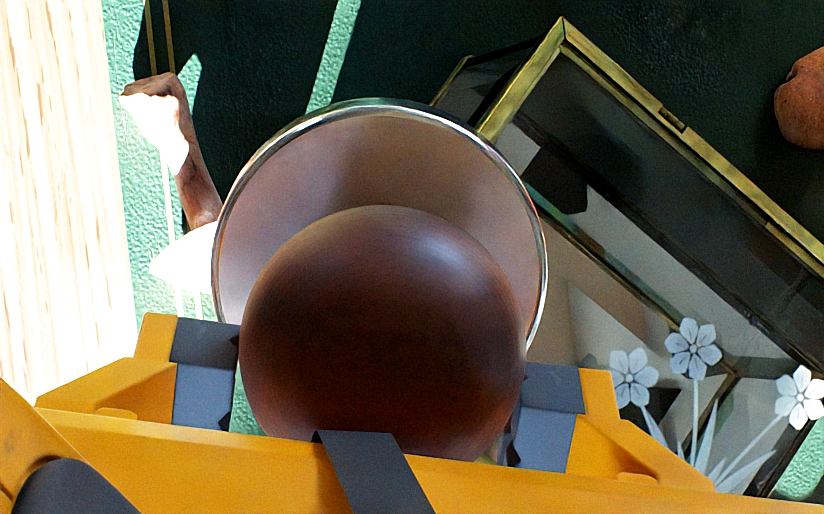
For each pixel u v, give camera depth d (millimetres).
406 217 275
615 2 567
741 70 580
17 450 129
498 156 338
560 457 286
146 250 523
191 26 528
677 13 573
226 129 530
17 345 512
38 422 133
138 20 523
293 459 243
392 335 266
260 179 337
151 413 277
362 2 543
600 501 244
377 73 544
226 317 341
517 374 276
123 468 236
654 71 571
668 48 572
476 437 273
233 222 338
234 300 340
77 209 518
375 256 268
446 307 267
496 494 242
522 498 242
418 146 336
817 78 566
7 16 513
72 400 263
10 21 513
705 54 576
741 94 580
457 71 547
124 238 521
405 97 546
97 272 519
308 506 234
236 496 234
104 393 267
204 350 284
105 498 132
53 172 516
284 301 270
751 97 581
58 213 516
